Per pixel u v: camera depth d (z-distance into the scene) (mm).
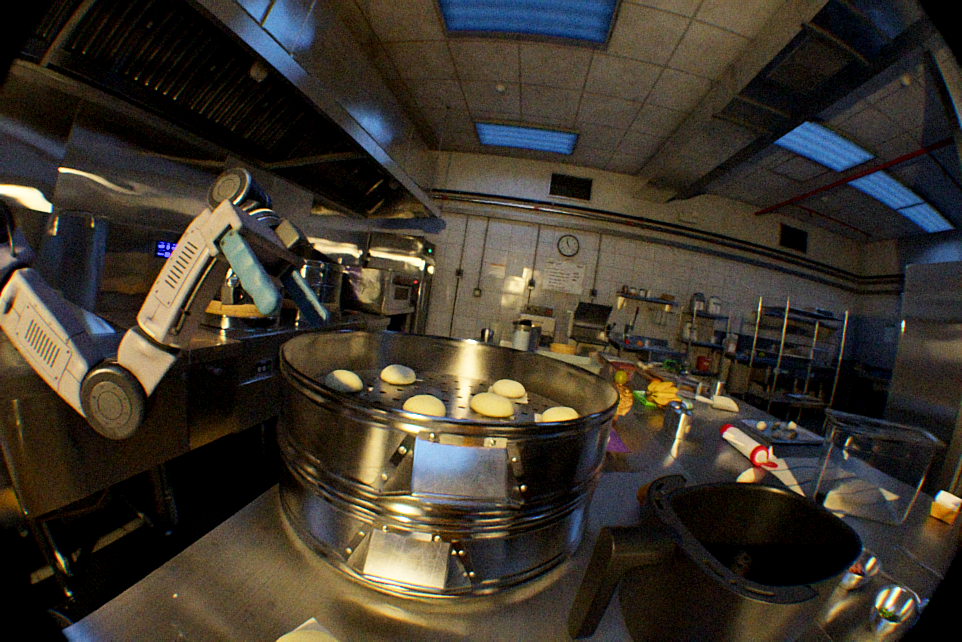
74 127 747
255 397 1462
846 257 4173
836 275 4158
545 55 2414
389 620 267
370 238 4416
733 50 1719
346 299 3371
